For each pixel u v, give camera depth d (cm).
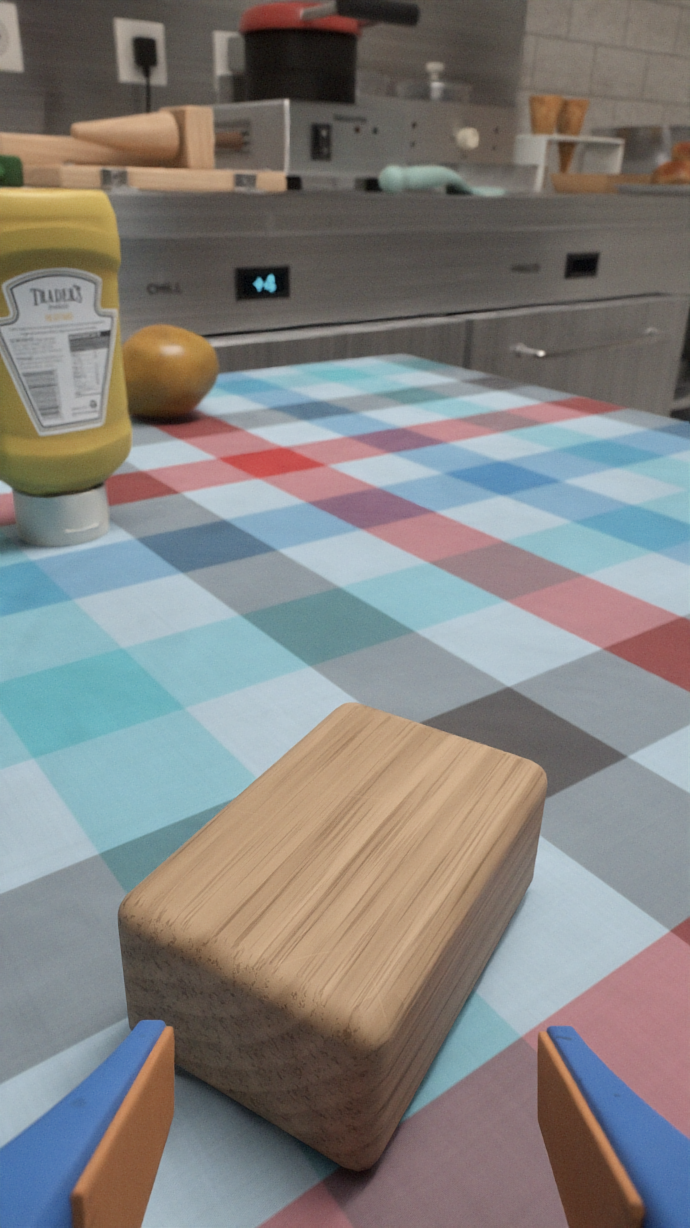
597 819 23.4
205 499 46.2
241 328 98.2
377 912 15.4
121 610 34.2
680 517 45.1
